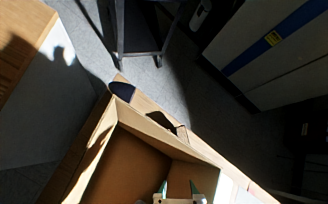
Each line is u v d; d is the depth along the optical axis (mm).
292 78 1158
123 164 446
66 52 575
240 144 1627
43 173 1017
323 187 1521
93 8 1315
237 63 1303
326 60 950
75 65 679
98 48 1274
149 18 1259
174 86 1465
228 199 540
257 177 1634
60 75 591
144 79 1371
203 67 1584
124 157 450
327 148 1529
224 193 539
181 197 345
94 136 200
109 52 1301
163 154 492
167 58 1488
